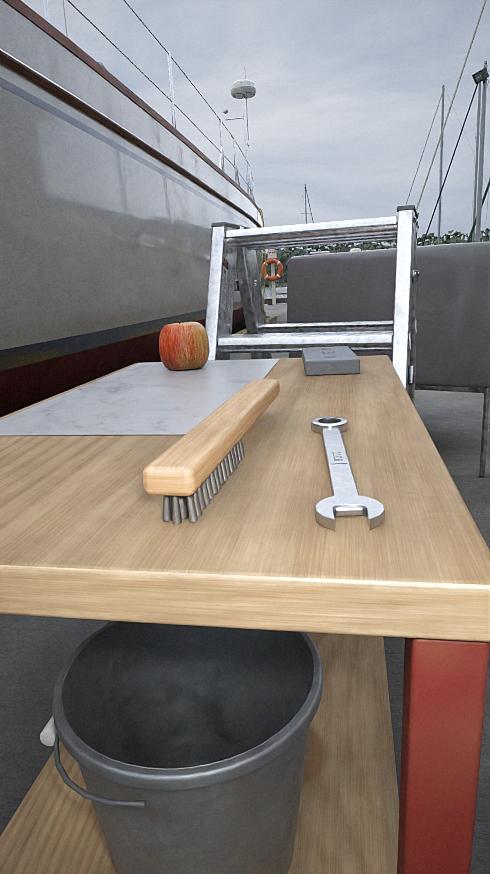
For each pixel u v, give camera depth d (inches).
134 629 22.57
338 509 11.38
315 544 10.35
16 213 81.37
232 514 11.91
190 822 15.91
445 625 9.03
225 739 24.17
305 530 10.95
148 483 11.06
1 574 10.29
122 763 15.38
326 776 23.82
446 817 10.24
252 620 9.63
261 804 16.66
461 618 8.94
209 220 179.49
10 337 88.52
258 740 23.44
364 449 15.90
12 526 11.90
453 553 9.72
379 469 14.18
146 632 22.89
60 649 41.13
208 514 11.98
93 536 11.20
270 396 18.53
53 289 94.97
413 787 10.19
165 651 23.35
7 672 38.87
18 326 89.27
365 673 29.97
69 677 19.34
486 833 25.77
